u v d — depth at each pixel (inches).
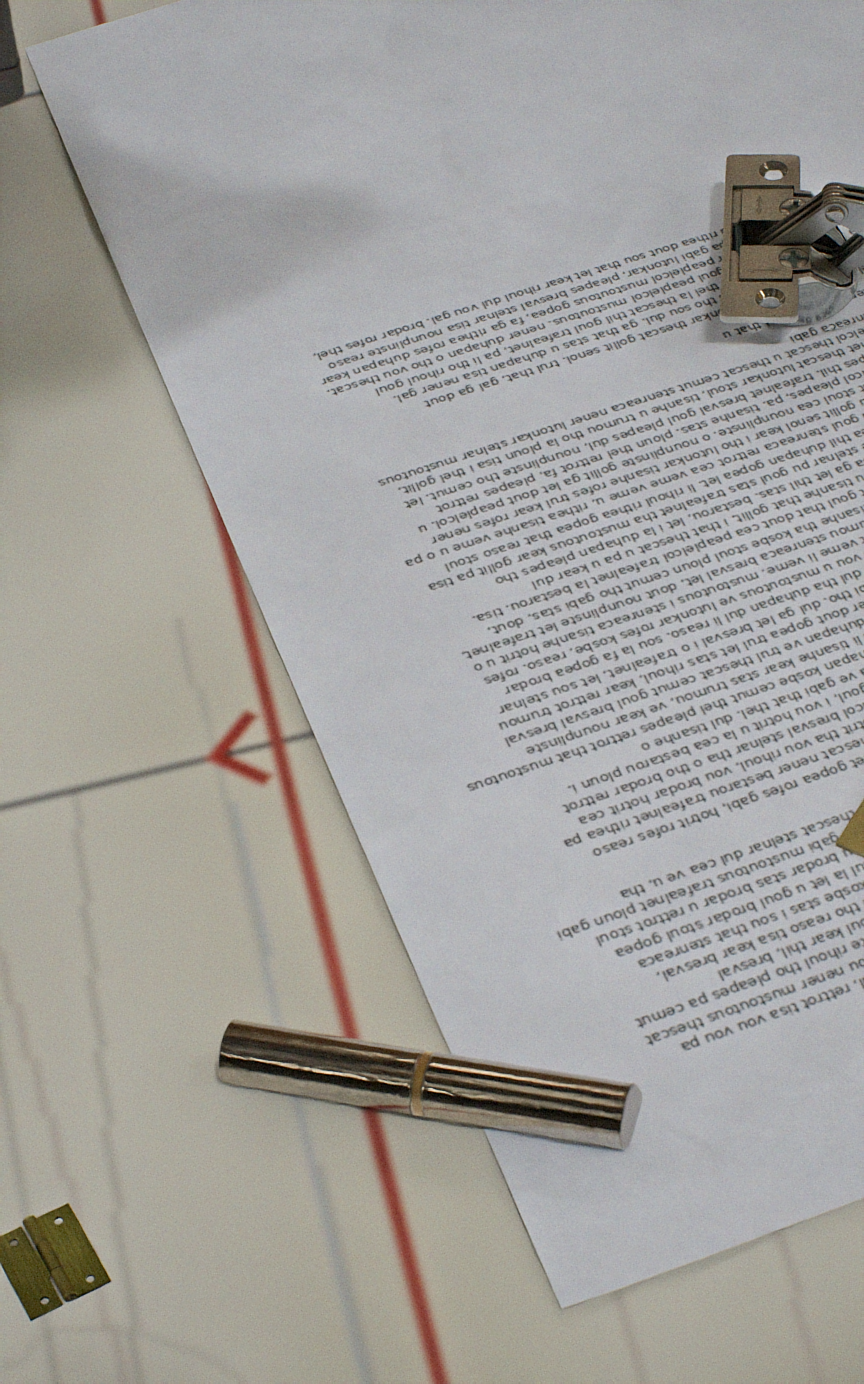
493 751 32.41
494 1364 27.95
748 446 34.85
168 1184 29.52
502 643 33.34
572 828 31.67
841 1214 28.58
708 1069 29.66
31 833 32.43
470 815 31.91
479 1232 28.86
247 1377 28.10
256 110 39.53
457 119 39.02
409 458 35.24
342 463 35.30
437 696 32.96
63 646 34.06
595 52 39.64
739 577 33.62
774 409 35.19
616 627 33.33
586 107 38.93
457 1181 29.24
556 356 36.07
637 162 38.15
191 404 36.16
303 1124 29.82
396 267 37.33
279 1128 29.81
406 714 32.85
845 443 34.74
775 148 38.09
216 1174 29.54
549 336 36.30
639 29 39.87
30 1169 29.77
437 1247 28.80
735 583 33.57
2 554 35.05
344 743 32.68
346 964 30.98
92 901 31.78
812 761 31.91
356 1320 28.38
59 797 32.70
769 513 34.17
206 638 33.93
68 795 32.71
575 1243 28.58
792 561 33.69
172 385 36.40
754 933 30.62
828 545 33.79
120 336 37.17
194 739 33.03
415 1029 30.40
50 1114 30.16
